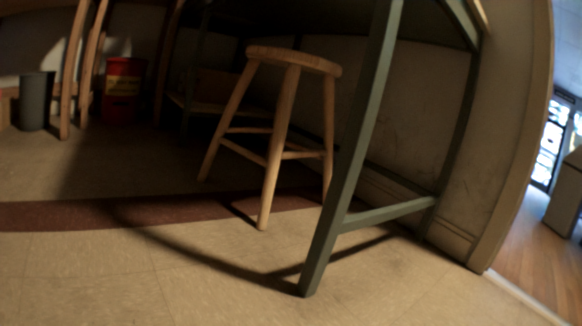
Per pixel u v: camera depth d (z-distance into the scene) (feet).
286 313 1.380
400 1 0.987
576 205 3.734
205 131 4.844
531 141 1.656
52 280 0.907
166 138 3.890
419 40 2.426
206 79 4.093
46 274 0.911
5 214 1.030
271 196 2.149
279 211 2.571
